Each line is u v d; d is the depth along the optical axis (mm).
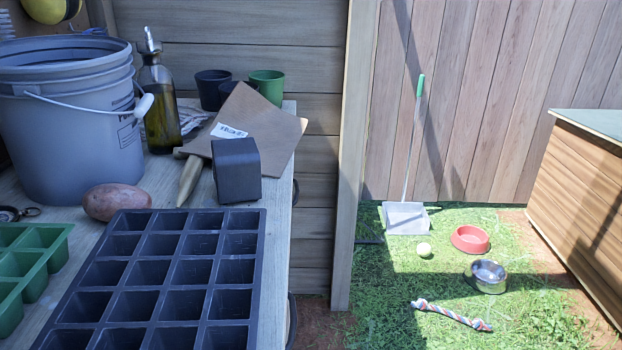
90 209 642
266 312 518
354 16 1123
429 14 1852
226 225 589
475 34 1896
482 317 1665
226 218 604
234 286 486
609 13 1861
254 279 497
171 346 444
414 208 2283
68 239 632
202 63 1232
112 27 1152
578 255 1793
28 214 673
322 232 1543
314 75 1255
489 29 1887
